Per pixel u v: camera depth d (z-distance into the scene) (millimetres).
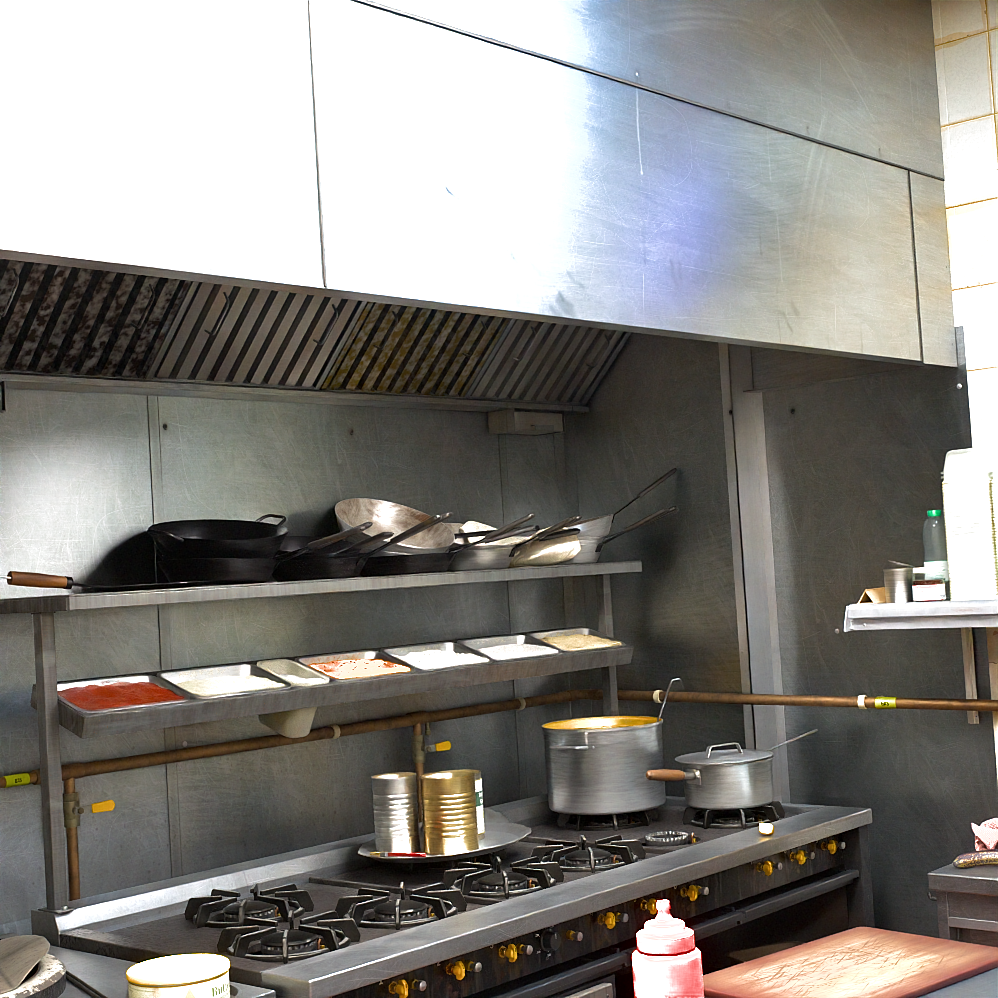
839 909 3925
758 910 3517
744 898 3551
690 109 3121
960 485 3692
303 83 2367
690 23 3133
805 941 3990
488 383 4200
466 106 2631
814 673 4175
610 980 3140
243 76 2282
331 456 3922
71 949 2980
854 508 4093
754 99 3290
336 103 2410
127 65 2133
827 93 3519
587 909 3054
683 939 1754
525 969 2997
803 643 4197
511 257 2687
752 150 3280
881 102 3705
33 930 3067
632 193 2958
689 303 3068
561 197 2800
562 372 4366
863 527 4077
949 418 3917
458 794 3454
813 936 3975
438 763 4117
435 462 4194
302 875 3461
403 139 2513
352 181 2423
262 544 3344
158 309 3299
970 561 3677
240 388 3593
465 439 4288
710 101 3166
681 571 4323
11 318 3085
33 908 3225
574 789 3911
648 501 4396
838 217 3524
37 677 3064
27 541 3279
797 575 4208
